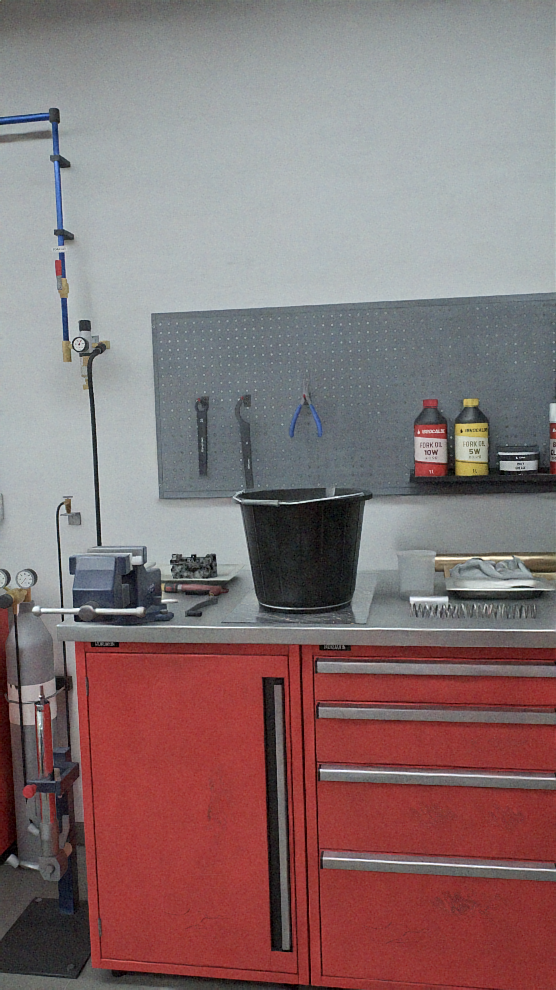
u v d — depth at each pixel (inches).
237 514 100.49
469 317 93.27
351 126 94.23
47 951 85.86
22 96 99.94
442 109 92.51
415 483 96.77
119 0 97.05
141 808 78.68
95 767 79.05
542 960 73.91
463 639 70.04
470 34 91.33
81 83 98.66
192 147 97.28
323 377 96.47
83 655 78.18
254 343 97.38
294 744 75.71
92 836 79.76
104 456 102.48
